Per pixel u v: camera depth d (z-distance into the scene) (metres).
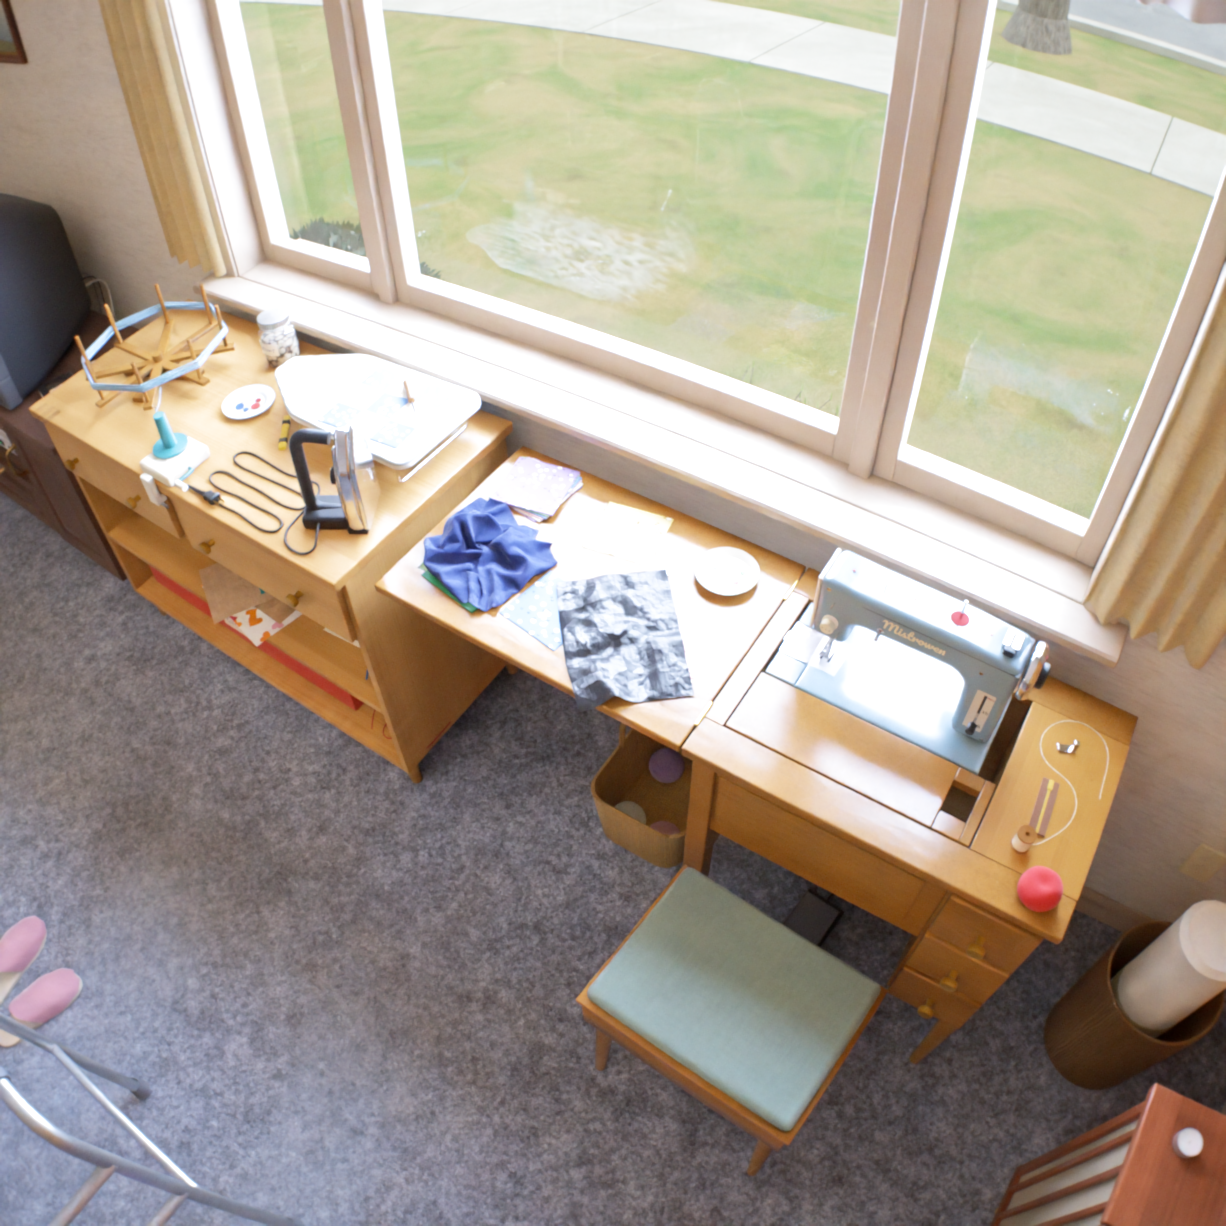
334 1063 1.846
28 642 2.594
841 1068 1.826
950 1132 1.724
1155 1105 1.079
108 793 2.266
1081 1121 1.711
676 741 1.454
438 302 2.059
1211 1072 1.745
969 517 1.638
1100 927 1.991
